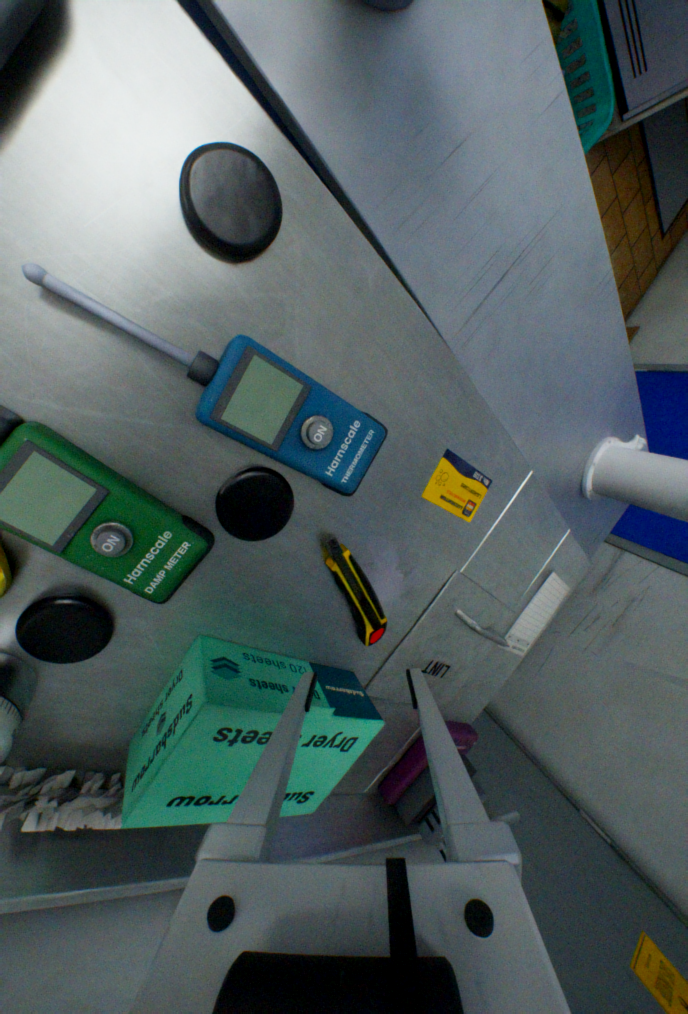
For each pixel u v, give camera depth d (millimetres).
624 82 1040
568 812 912
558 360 443
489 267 344
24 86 127
